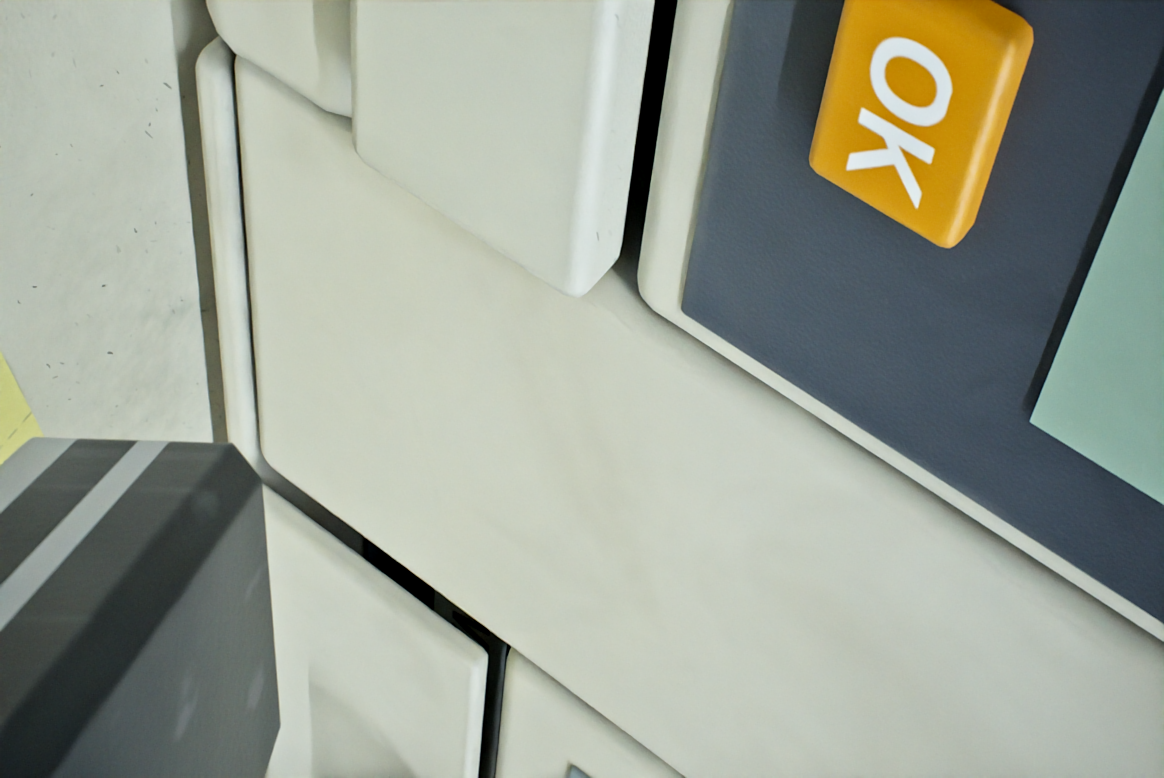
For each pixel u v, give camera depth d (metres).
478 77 0.154
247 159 0.193
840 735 0.184
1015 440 0.145
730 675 0.191
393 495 0.213
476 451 0.197
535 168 0.156
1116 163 0.125
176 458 0.114
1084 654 0.156
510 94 0.153
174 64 0.198
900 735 0.178
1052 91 0.125
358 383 0.204
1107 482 0.142
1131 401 0.135
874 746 0.182
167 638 0.099
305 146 0.185
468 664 0.220
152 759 0.097
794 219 0.147
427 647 0.223
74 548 0.101
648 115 0.183
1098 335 0.134
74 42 0.183
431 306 0.187
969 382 0.145
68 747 0.085
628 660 0.201
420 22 0.155
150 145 0.201
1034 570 0.155
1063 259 0.132
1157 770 0.158
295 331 0.206
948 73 0.126
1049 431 0.142
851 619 0.173
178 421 0.233
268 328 0.209
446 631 0.221
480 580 0.212
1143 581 0.146
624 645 0.200
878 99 0.131
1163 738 0.155
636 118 0.154
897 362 0.149
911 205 0.134
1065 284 0.134
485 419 0.192
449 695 0.227
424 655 0.225
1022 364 0.141
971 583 0.159
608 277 0.170
